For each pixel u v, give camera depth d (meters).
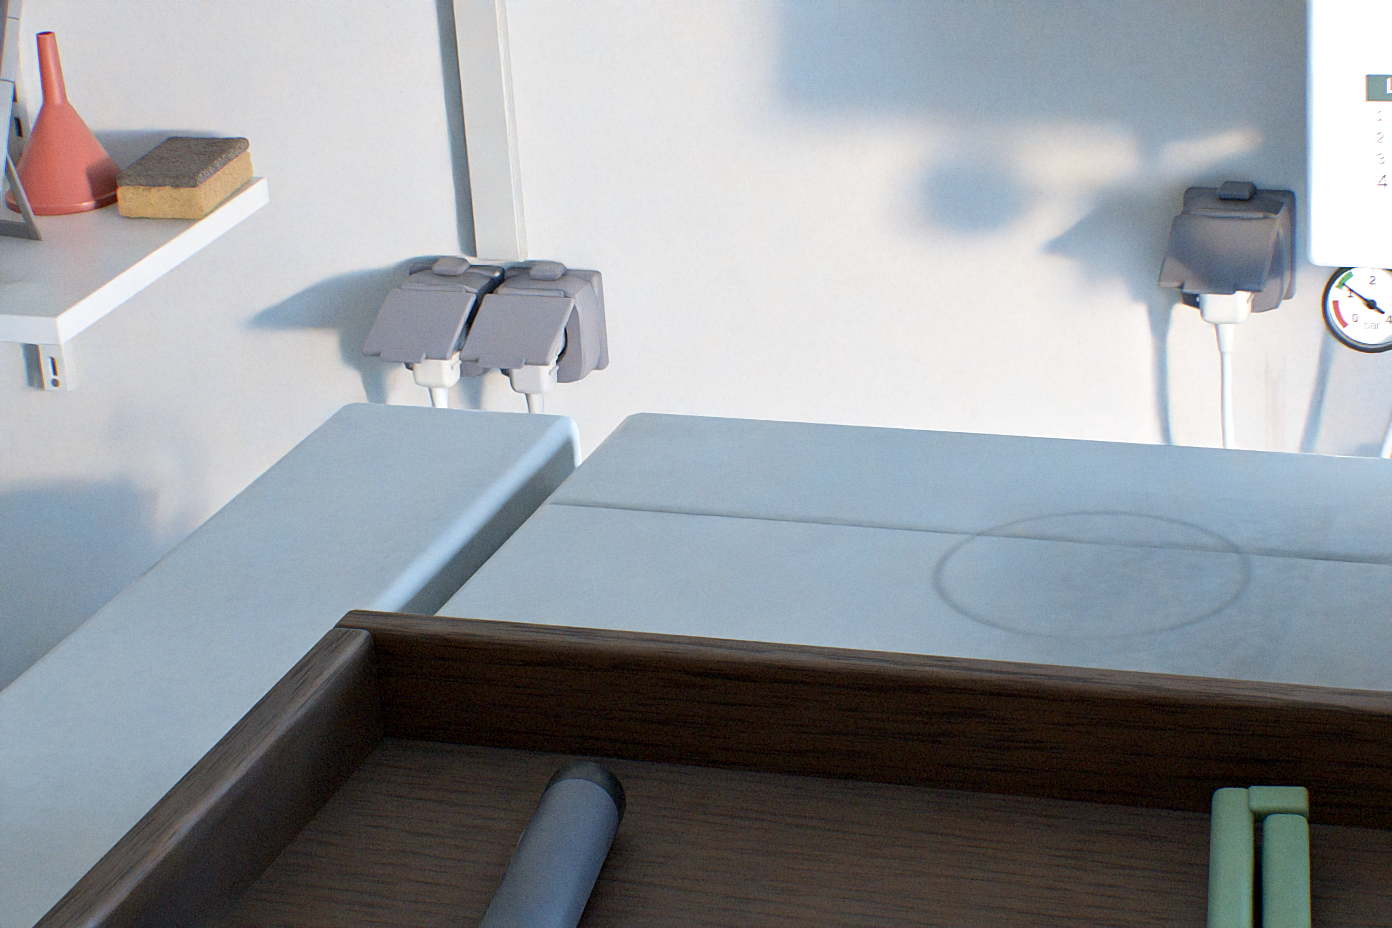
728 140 2.106
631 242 2.156
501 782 0.563
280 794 0.543
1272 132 1.983
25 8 2.247
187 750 0.605
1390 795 0.523
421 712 0.578
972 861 0.526
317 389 2.280
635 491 0.704
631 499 0.700
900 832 0.536
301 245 2.242
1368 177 1.602
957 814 0.541
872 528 0.678
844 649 0.554
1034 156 2.040
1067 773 0.541
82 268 2.052
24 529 2.410
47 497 2.392
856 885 0.521
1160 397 2.071
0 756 0.608
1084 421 2.094
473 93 2.138
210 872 0.520
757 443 0.726
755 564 0.664
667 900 0.520
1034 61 2.018
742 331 2.153
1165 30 1.983
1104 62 2.003
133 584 0.680
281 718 0.544
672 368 2.180
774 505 0.692
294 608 0.662
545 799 0.529
